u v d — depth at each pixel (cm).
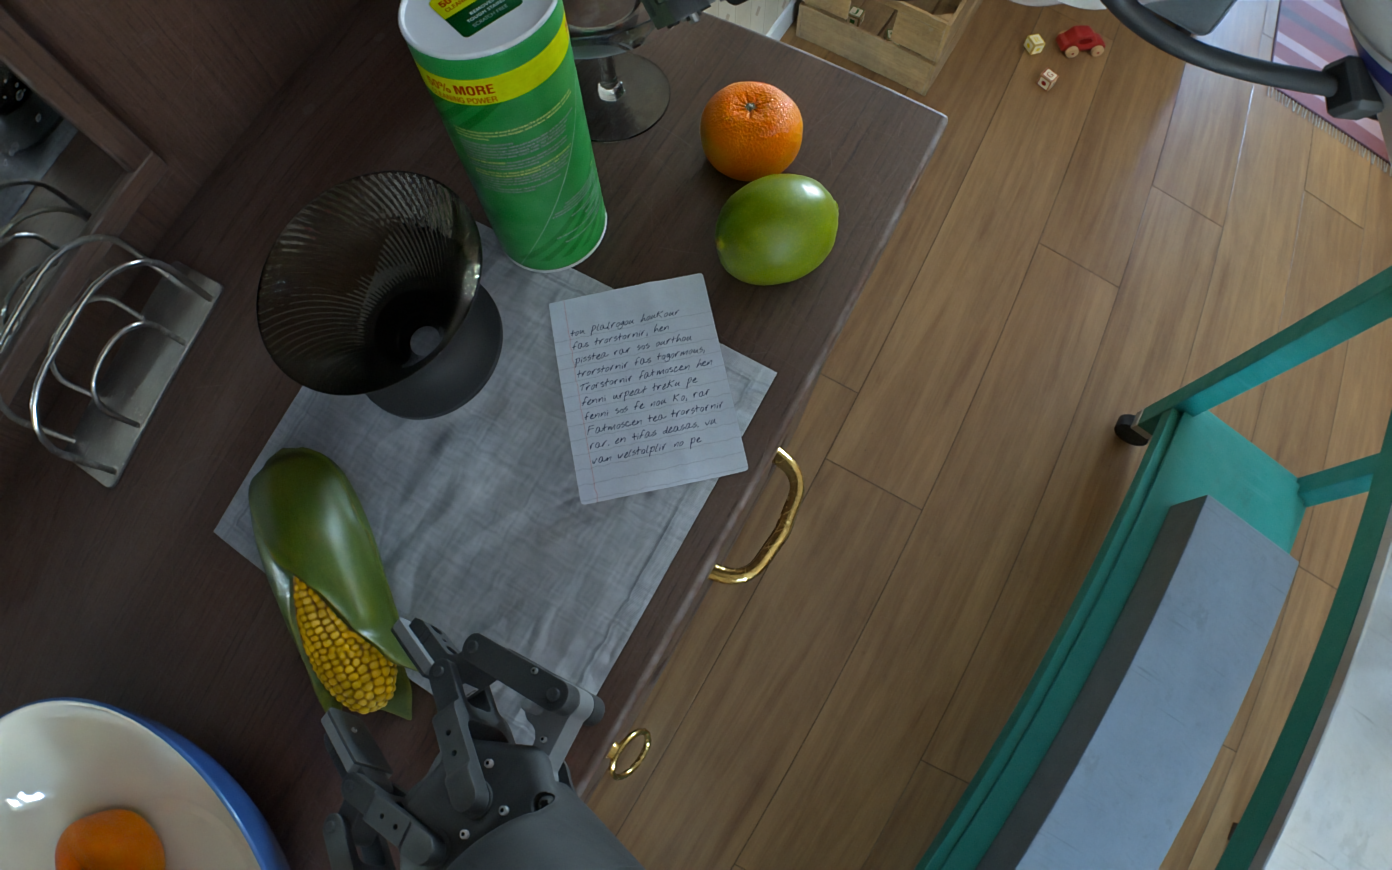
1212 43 157.4
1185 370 133.9
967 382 133.3
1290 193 145.5
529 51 26.6
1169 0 148.5
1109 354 134.7
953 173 145.1
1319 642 50.6
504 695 36.5
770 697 119.2
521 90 28.2
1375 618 46.3
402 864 24.0
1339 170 147.8
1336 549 123.7
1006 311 137.0
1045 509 126.9
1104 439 130.2
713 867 111.7
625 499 39.1
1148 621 91.3
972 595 123.2
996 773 96.1
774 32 148.4
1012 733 97.5
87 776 32.2
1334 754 43.7
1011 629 121.5
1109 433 130.5
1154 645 89.6
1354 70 11.7
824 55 153.4
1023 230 141.7
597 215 40.8
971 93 150.9
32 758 30.2
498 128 29.8
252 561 38.2
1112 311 137.1
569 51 29.5
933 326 136.2
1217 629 89.9
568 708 25.1
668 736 117.6
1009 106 150.1
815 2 142.4
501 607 37.7
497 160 32.0
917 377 133.5
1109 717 87.3
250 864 33.1
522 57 26.6
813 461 129.6
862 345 135.2
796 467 51.3
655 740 117.4
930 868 92.7
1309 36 159.1
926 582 123.9
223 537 38.6
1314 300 138.2
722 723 118.1
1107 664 95.0
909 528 126.4
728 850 112.5
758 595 123.7
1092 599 102.3
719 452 39.7
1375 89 11.7
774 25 147.2
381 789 26.5
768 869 111.5
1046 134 148.2
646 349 41.2
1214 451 106.9
